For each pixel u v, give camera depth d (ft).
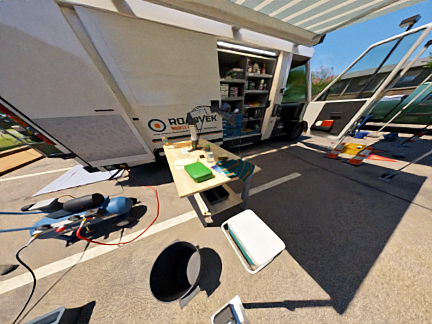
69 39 2.482
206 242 3.165
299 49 5.843
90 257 2.968
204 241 3.191
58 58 2.605
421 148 8.329
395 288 2.227
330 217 3.672
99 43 3.068
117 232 3.559
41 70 2.647
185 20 3.564
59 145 4.058
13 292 2.438
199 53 4.115
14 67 2.513
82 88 3.038
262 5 3.457
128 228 3.665
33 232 2.776
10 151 11.178
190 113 2.868
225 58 5.298
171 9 3.350
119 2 2.901
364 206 3.992
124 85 3.720
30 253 3.127
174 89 4.371
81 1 2.660
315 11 3.679
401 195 4.365
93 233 3.568
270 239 2.363
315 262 2.651
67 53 2.595
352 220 3.543
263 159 7.927
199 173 2.041
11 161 9.366
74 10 2.767
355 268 2.522
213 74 4.681
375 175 5.608
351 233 3.195
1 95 2.718
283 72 6.107
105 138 4.011
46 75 2.716
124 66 3.479
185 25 3.603
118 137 4.117
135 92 3.927
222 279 2.464
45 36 2.374
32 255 3.079
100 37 3.025
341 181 5.312
